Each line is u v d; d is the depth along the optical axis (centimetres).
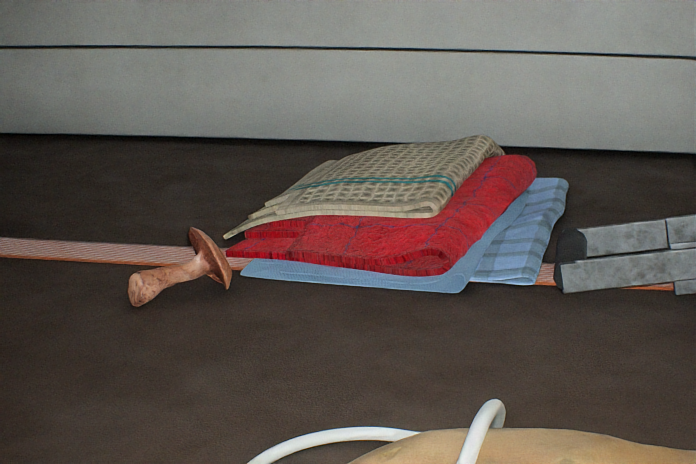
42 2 97.2
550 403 52.0
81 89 99.0
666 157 93.0
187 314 62.3
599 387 53.4
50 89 99.4
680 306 62.7
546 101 92.9
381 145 97.1
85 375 54.9
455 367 55.8
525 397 52.6
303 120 96.6
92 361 56.5
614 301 63.6
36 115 100.4
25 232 75.9
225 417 50.9
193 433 49.5
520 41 91.8
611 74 91.4
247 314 62.3
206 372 55.3
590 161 91.9
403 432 48.4
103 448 48.1
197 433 49.5
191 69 96.8
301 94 96.0
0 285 66.5
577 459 36.3
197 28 95.7
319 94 95.7
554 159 92.5
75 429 49.7
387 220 69.5
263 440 48.9
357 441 48.8
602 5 89.9
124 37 97.0
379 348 58.0
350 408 51.7
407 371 55.4
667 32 89.7
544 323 60.8
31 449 47.9
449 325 60.7
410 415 51.1
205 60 96.4
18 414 50.9
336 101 95.7
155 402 52.3
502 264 67.7
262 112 97.0
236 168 90.6
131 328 60.5
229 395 53.0
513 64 92.5
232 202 82.0
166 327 60.6
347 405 52.0
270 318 61.7
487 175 76.9
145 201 82.4
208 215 79.1
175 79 97.3
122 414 51.1
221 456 47.6
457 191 75.1
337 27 93.8
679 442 48.2
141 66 97.5
